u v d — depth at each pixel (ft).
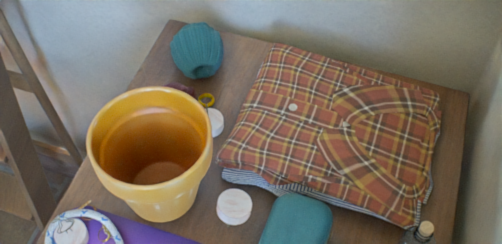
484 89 2.751
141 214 2.245
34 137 4.997
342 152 2.329
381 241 2.263
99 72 3.857
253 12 2.962
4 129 3.528
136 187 1.918
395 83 2.603
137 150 2.352
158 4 3.146
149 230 2.278
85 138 4.678
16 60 3.396
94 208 2.315
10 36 3.222
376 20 2.734
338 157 2.317
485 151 2.400
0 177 4.407
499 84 2.454
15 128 3.649
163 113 2.264
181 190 1.998
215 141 2.556
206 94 2.696
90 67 3.846
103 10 3.337
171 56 2.873
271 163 2.312
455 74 2.829
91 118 4.384
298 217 2.123
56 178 5.327
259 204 2.364
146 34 3.382
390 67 2.944
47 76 4.121
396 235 2.279
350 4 2.711
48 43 3.788
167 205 2.120
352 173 2.281
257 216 2.329
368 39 2.846
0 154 3.727
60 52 3.824
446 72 2.839
